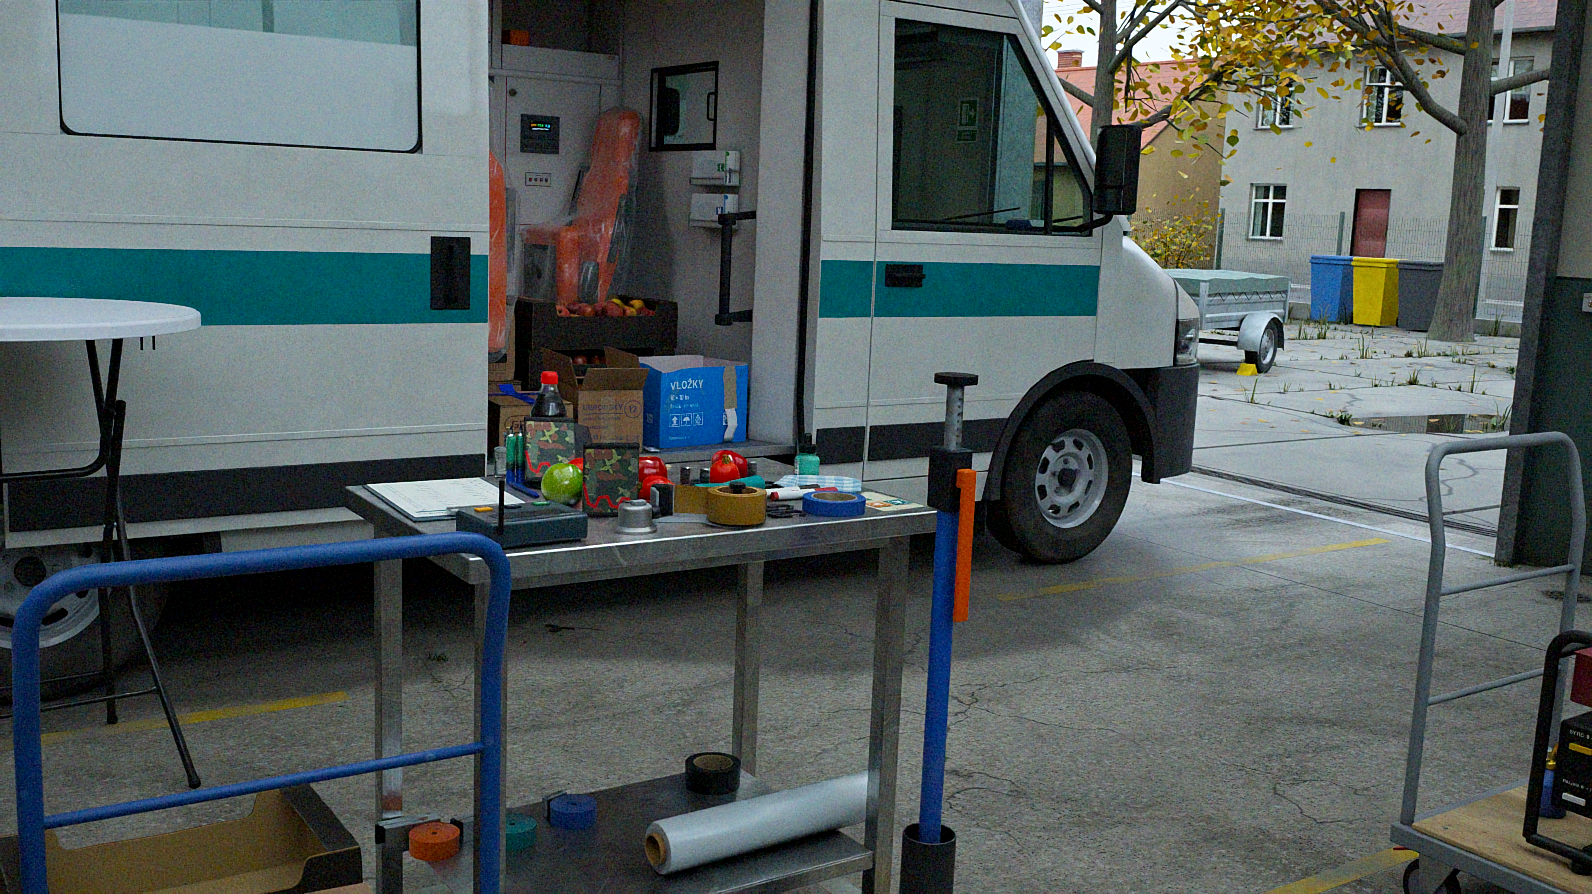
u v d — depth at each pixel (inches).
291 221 156.04
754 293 208.42
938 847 96.17
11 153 140.73
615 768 142.86
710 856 103.11
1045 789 142.02
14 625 60.29
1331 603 217.95
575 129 242.03
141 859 95.27
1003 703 166.88
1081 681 176.04
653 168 238.00
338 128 158.72
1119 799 140.25
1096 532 238.31
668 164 233.86
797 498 105.63
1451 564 247.31
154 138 148.06
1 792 130.64
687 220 229.78
